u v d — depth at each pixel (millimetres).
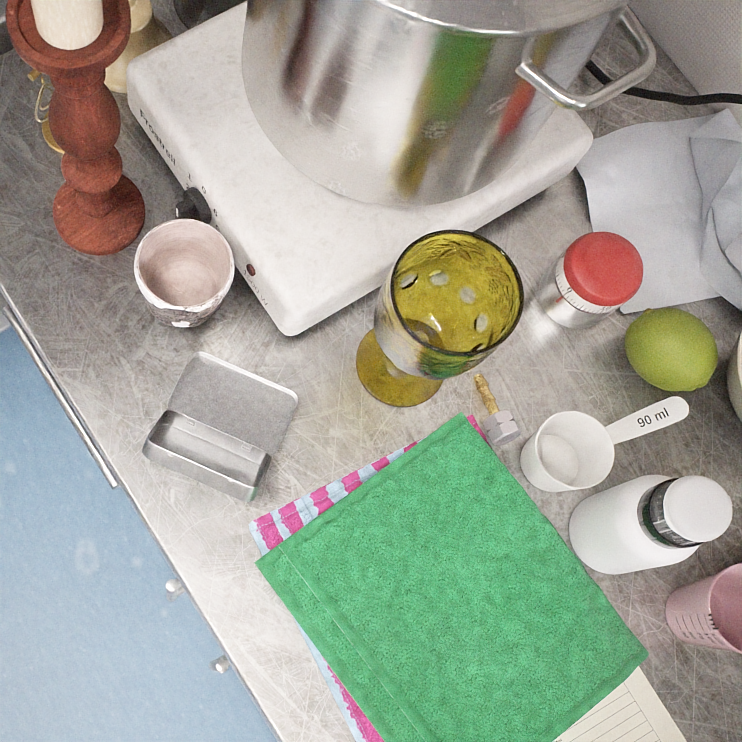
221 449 676
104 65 497
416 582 649
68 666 1510
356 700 632
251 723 1503
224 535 665
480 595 648
